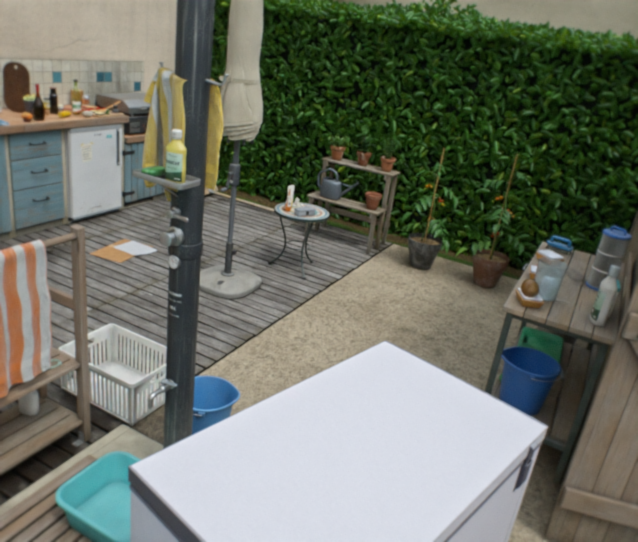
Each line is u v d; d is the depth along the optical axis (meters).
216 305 3.999
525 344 3.487
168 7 6.163
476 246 4.806
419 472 1.458
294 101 6.147
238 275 4.310
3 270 1.995
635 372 2.083
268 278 4.537
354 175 6.086
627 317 2.023
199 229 1.993
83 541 2.068
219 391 2.788
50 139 4.642
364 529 1.269
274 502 1.306
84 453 2.504
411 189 5.750
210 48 1.779
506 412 1.752
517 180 5.258
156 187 5.893
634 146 4.729
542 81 4.906
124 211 5.555
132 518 1.404
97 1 5.376
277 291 4.332
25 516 2.135
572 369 3.348
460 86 5.325
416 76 5.410
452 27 5.163
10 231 4.586
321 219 4.463
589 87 4.836
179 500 1.277
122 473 2.326
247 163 6.602
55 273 4.142
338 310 4.183
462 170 5.440
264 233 5.481
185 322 2.100
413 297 4.564
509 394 2.853
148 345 3.031
